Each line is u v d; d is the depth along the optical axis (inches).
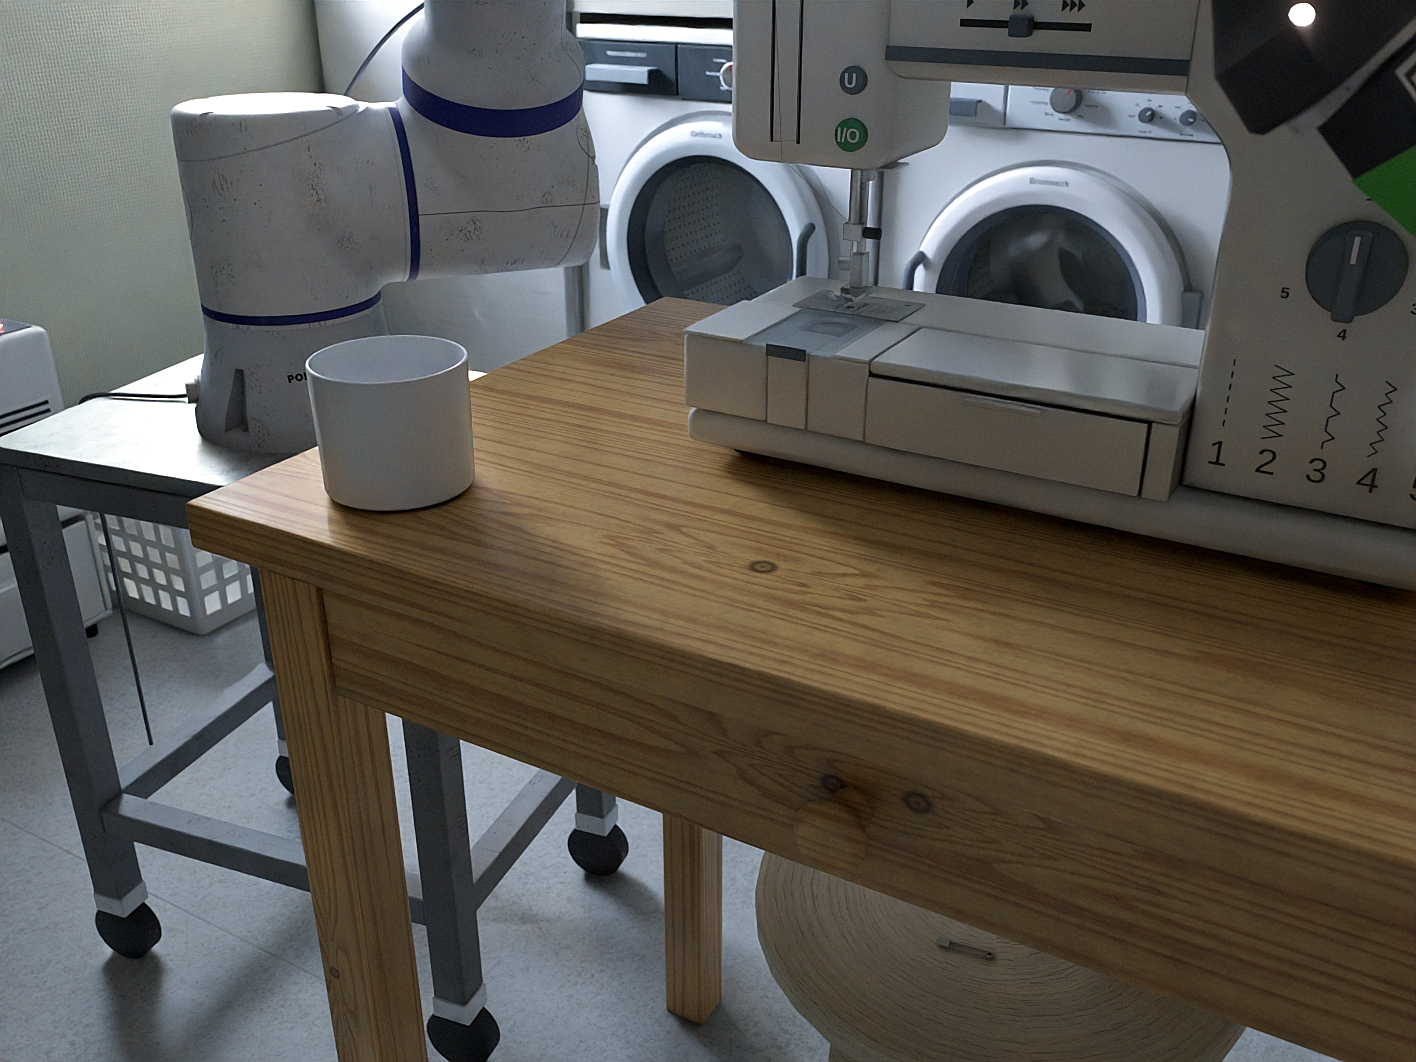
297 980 55.49
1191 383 25.93
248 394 45.55
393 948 34.01
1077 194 79.82
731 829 25.03
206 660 79.33
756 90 27.77
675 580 24.91
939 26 25.53
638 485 29.06
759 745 23.89
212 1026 53.20
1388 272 21.83
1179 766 19.46
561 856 62.78
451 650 27.22
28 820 65.33
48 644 49.78
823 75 26.91
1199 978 20.98
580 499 28.37
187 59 96.08
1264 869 18.52
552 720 26.45
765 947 32.76
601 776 26.33
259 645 80.96
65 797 67.03
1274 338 23.71
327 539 26.57
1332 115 15.06
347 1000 34.30
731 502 28.21
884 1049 29.38
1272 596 24.30
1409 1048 19.58
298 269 44.28
